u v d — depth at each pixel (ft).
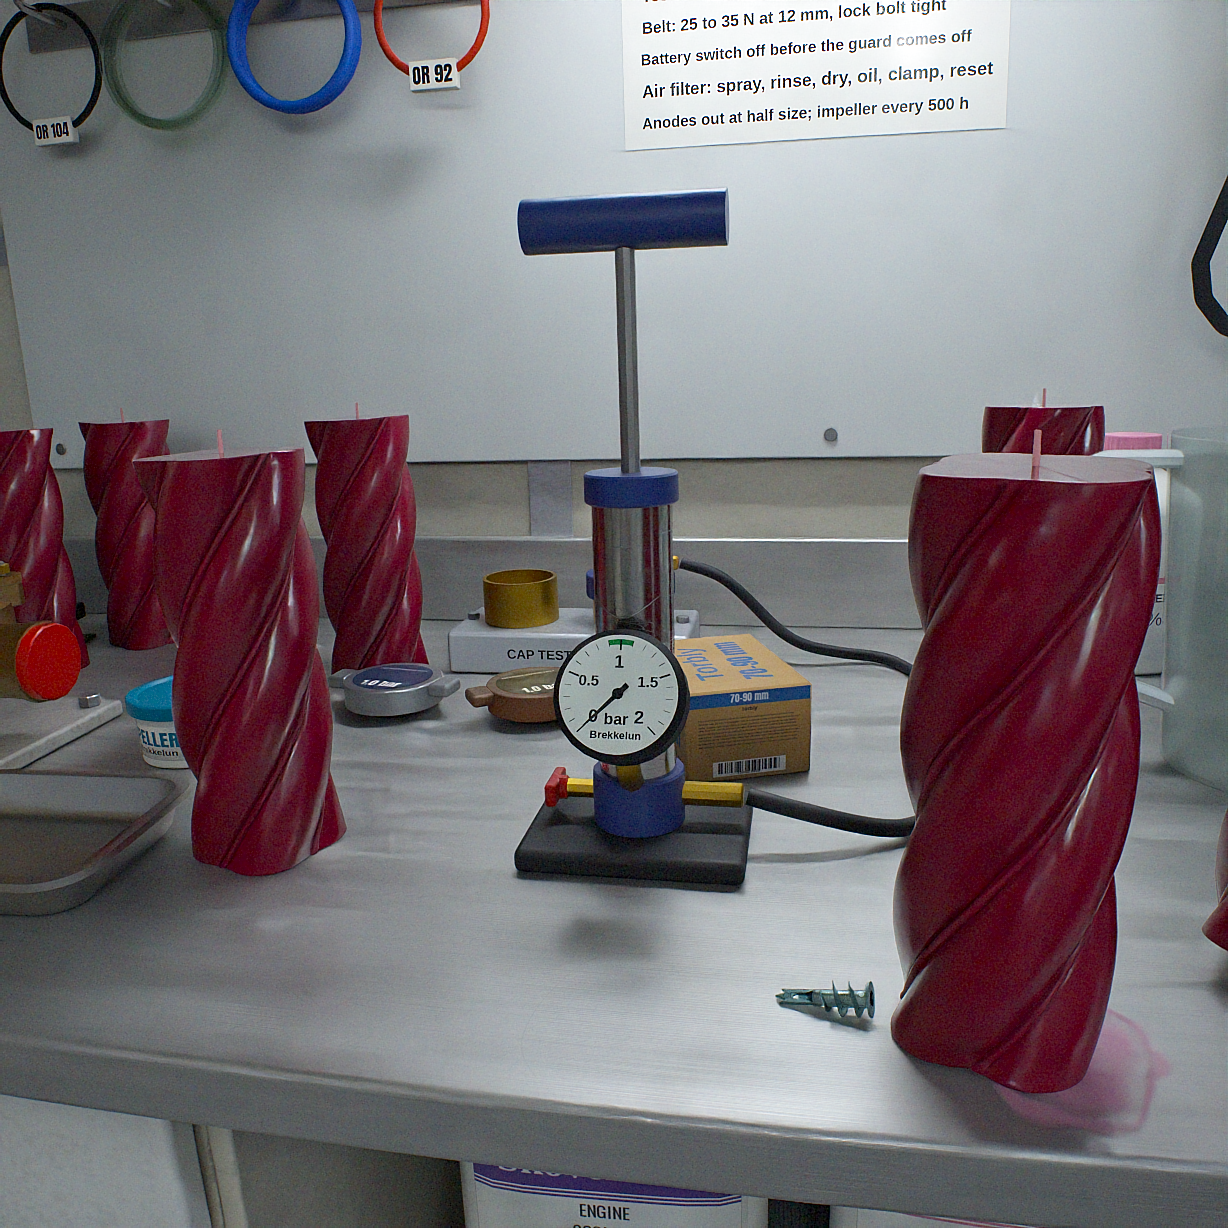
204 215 2.935
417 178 2.796
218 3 2.757
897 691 2.338
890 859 1.564
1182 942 1.312
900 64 2.501
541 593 2.558
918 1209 1.013
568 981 1.281
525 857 1.548
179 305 3.020
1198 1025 1.147
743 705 1.840
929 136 2.532
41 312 3.111
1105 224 2.507
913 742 1.072
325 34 2.742
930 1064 1.106
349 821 1.754
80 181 2.980
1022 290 2.583
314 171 2.844
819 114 2.565
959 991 1.047
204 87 2.840
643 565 1.481
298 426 3.047
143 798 1.761
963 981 1.043
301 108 2.660
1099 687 0.941
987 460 1.055
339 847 1.660
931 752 1.058
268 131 2.839
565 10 2.615
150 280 3.018
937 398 2.689
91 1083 1.184
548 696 2.142
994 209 2.547
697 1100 1.065
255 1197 1.424
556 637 2.501
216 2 2.757
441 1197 2.191
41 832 1.729
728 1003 1.227
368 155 2.804
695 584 2.935
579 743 1.427
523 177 2.743
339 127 2.799
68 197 3.000
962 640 0.969
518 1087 1.093
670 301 2.754
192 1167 1.348
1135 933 1.338
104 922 1.445
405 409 2.971
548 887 1.515
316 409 3.023
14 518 2.507
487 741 2.109
